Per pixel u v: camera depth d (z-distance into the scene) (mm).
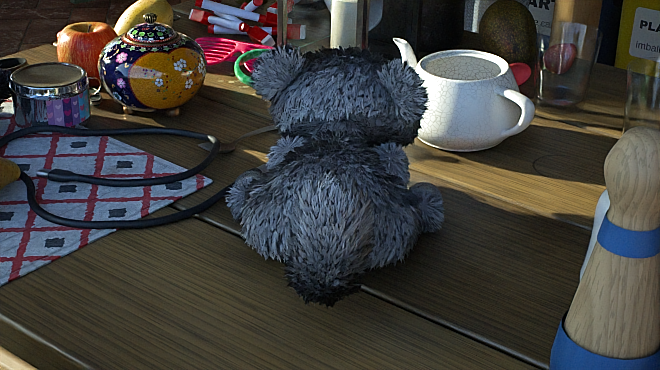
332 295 716
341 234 690
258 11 1481
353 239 693
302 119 907
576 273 850
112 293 804
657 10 2871
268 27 1373
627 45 2965
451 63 1114
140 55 1068
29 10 3945
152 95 1073
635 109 1179
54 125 1050
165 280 823
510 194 976
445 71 1122
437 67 1113
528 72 1232
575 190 988
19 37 3657
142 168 1000
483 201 962
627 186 557
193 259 853
